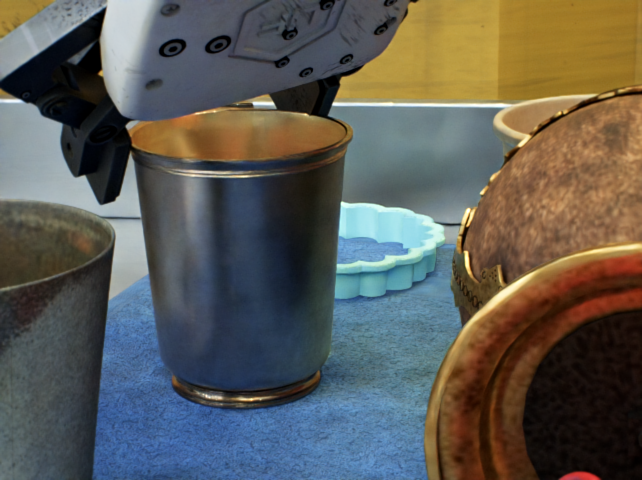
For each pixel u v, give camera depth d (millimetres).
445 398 382
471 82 765
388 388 558
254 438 518
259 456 505
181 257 522
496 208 456
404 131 753
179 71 471
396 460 501
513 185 454
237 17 459
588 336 382
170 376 571
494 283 440
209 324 527
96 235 405
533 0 759
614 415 388
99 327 384
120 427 528
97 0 465
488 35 757
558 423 392
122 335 612
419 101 752
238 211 511
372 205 728
